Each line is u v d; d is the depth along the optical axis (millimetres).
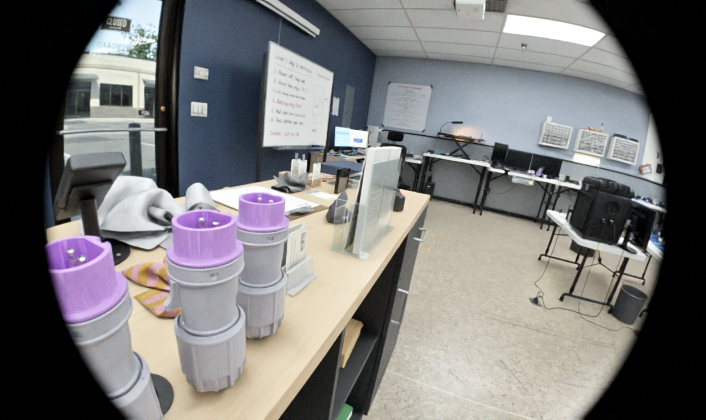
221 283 192
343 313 367
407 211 914
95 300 119
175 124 2065
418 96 5451
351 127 5269
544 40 3230
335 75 4226
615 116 4174
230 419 205
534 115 4731
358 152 4670
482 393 1290
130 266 385
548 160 4543
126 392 138
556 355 1588
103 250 132
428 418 1137
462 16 2170
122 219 428
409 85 5472
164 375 230
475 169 5024
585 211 2101
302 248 422
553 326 1895
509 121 4921
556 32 2891
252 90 2730
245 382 243
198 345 197
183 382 228
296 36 3132
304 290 405
